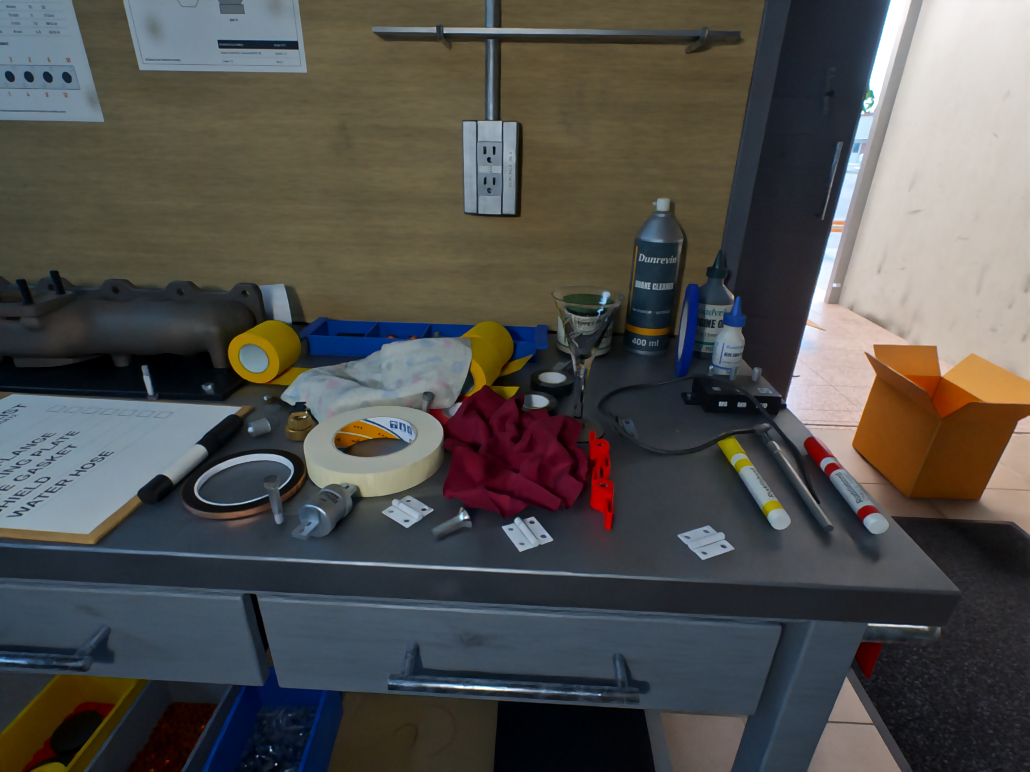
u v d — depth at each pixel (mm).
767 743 502
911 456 1975
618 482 489
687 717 1210
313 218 821
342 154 781
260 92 752
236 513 429
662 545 413
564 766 886
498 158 723
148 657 493
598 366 745
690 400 637
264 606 458
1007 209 2907
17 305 601
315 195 807
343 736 961
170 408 595
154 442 528
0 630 487
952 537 1785
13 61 751
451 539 414
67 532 407
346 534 417
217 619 467
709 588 383
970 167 3168
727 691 473
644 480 493
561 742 921
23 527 410
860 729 1193
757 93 717
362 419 538
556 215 802
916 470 1948
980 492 1972
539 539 413
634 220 799
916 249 3593
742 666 459
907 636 454
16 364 674
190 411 590
